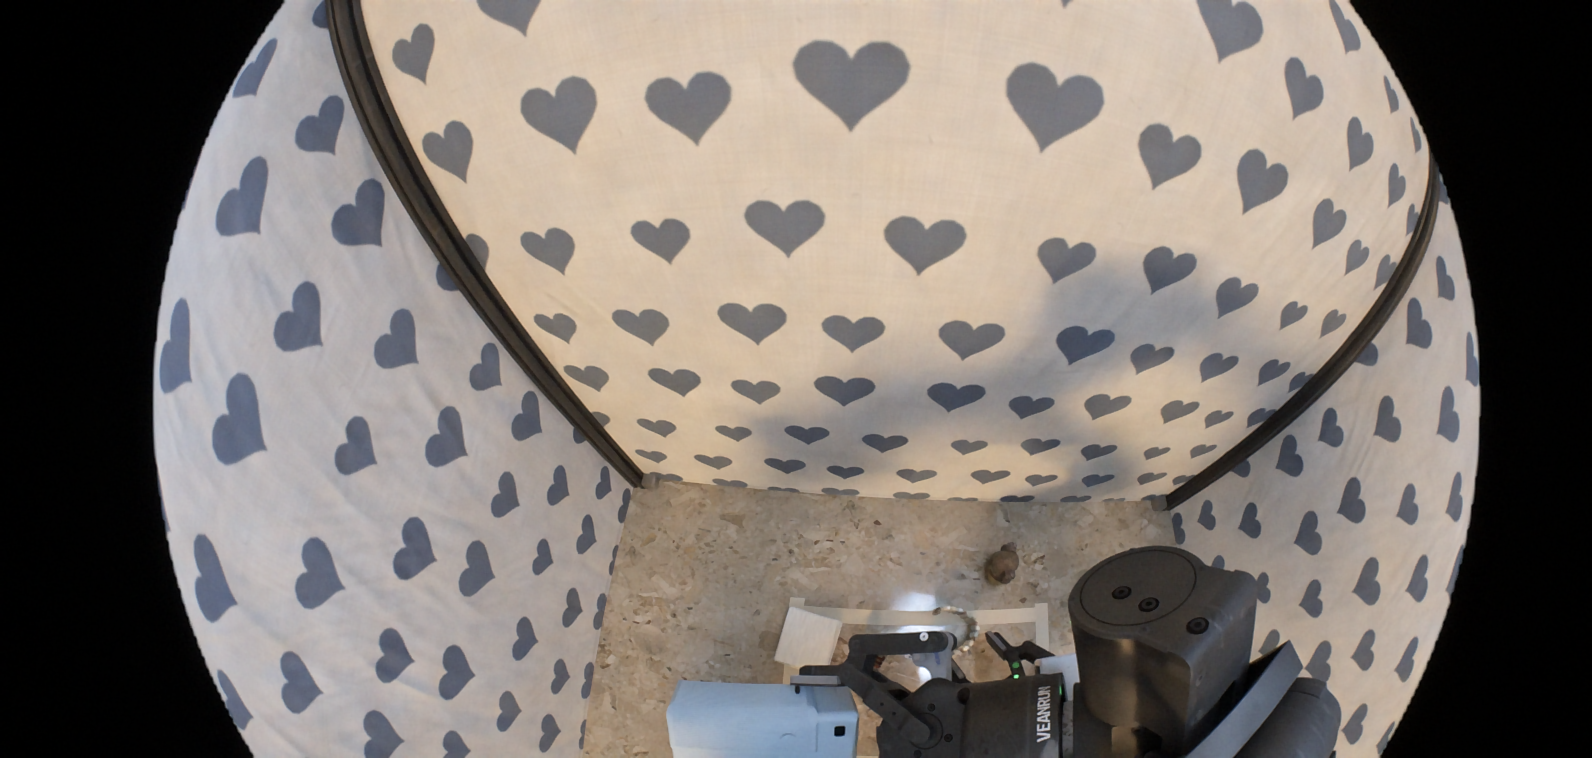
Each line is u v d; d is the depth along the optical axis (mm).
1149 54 118
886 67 157
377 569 183
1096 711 124
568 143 192
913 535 559
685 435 481
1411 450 108
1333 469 231
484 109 164
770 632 497
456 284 260
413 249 212
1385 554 124
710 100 176
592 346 352
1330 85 62
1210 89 118
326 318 145
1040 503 571
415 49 117
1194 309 241
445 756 191
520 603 343
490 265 270
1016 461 466
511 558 338
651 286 287
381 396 199
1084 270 237
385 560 192
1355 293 164
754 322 313
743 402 409
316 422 142
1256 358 266
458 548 270
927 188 209
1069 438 413
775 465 527
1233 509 399
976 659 465
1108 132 160
